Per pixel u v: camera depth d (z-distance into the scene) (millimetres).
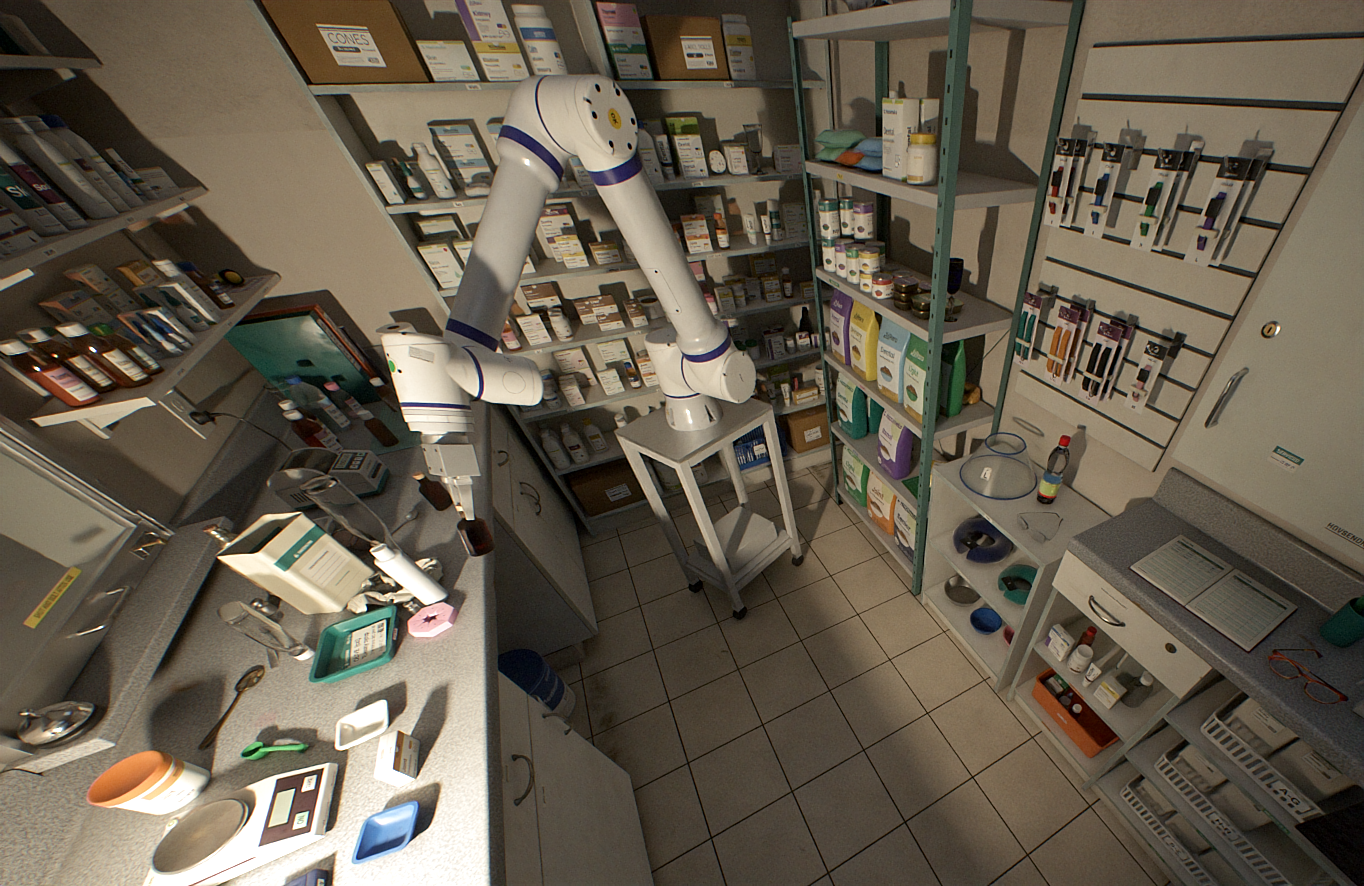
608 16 1427
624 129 918
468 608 1042
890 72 1534
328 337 1540
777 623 2138
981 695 1897
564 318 1927
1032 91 1159
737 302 2186
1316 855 957
